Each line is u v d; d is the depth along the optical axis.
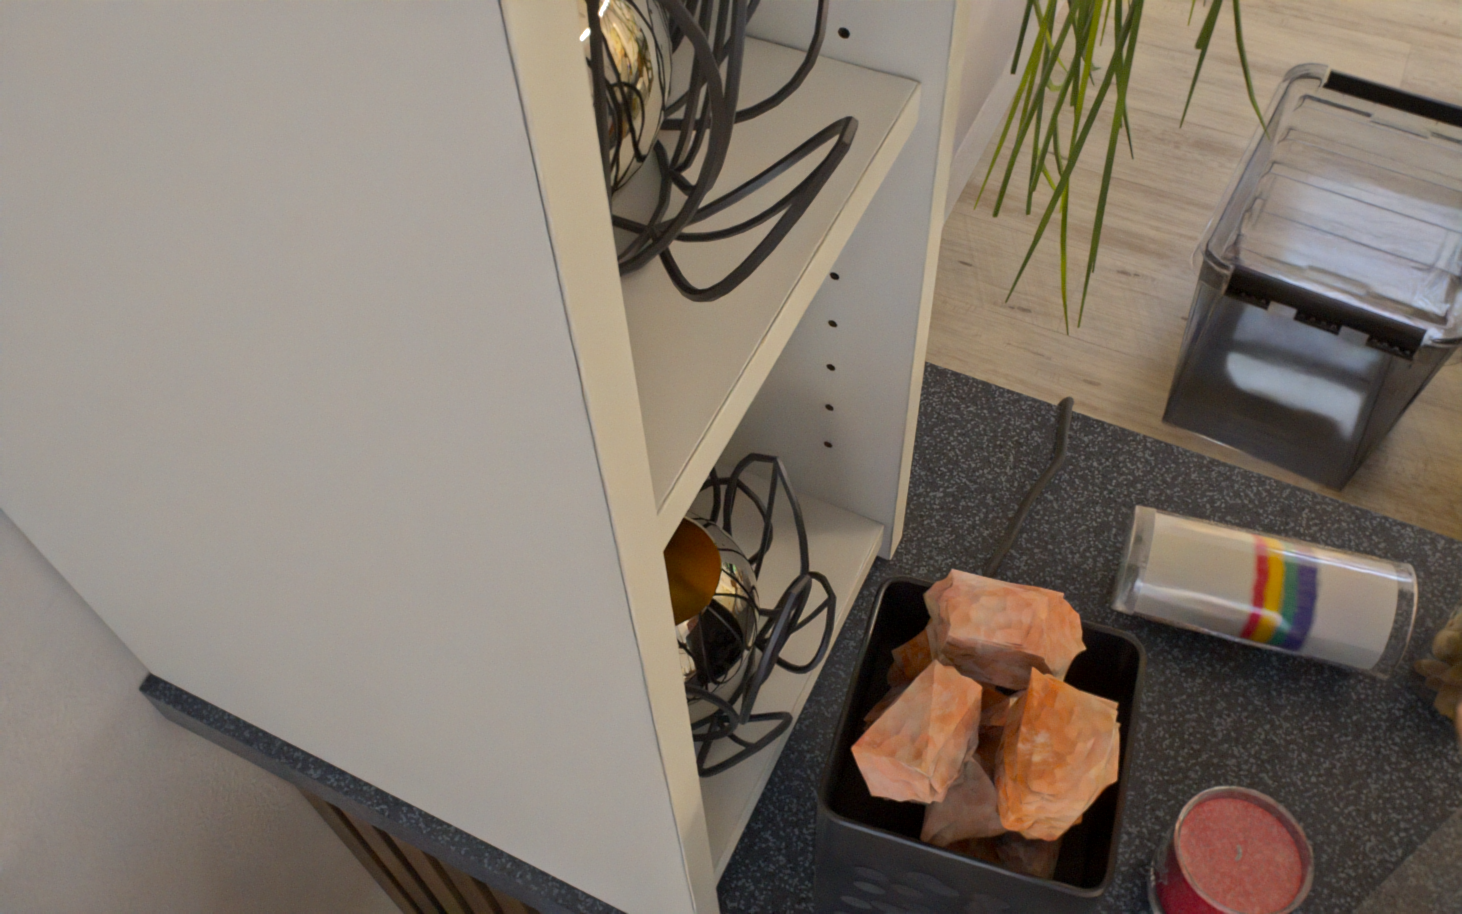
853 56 0.474
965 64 2.074
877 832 0.495
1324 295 1.664
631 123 0.376
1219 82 2.514
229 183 0.265
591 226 0.239
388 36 0.207
